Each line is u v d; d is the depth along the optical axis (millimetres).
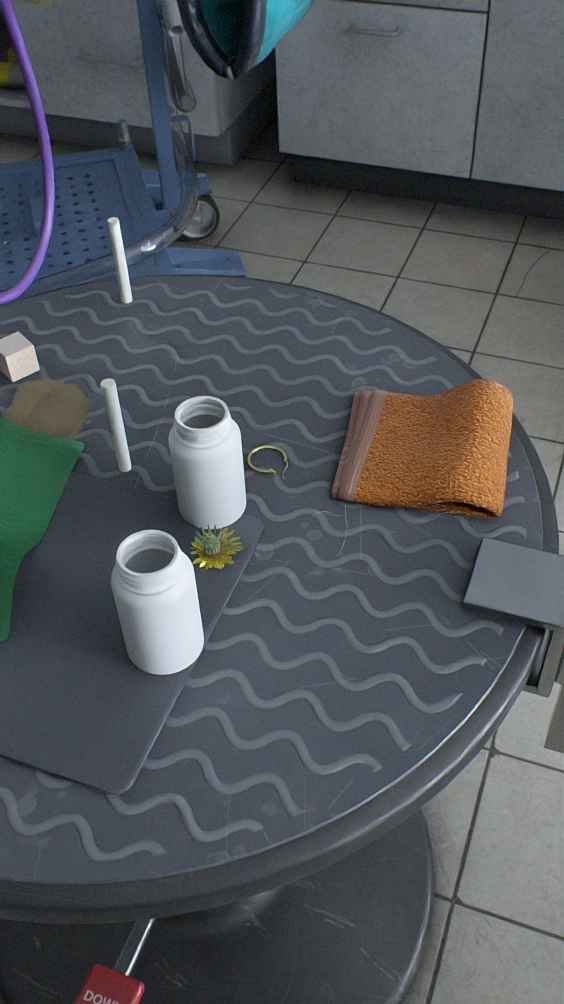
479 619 614
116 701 575
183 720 569
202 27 411
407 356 808
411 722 563
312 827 520
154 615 544
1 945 1063
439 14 1879
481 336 1862
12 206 1917
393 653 598
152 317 860
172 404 774
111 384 665
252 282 894
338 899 1076
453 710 568
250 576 645
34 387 795
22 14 2234
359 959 1036
